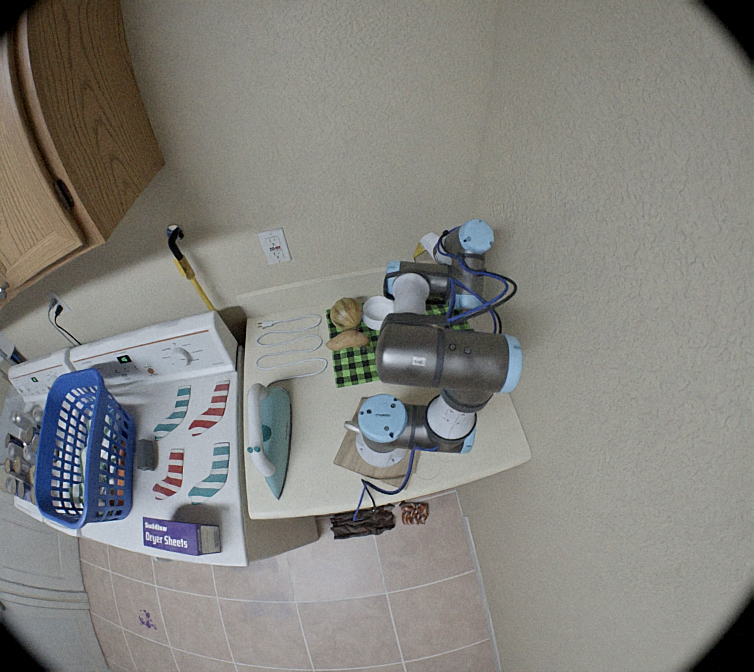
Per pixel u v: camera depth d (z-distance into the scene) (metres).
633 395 0.319
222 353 0.778
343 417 0.735
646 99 0.161
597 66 0.203
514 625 0.637
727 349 0.146
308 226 0.733
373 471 0.640
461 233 0.485
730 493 0.100
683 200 0.177
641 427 0.298
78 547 0.966
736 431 0.119
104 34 0.147
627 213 0.279
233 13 0.270
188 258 0.715
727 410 0.140
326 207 0.698
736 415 0.123
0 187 0.130
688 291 0.204
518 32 0.302
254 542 0.595
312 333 0.891
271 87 0.428
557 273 0.478
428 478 0.634
